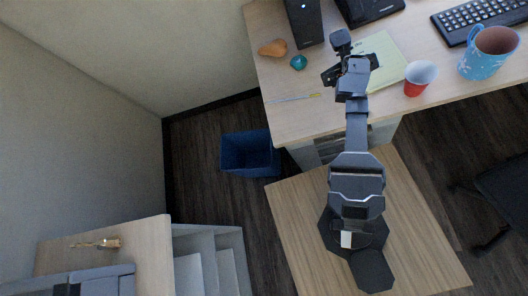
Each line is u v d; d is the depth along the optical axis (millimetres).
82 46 1223
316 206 921
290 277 1437
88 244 738
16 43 1078
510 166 915
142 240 809
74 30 1138
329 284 835
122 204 1362
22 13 1029
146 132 1727
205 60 1447
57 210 1041
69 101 1238
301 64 949
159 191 1679
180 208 1774
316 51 970
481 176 941
